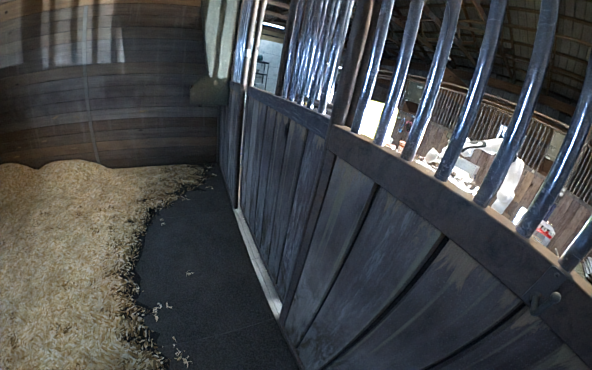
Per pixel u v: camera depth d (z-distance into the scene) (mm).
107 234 1333
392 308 415
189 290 1186
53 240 1041
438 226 310
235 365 857
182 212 1838
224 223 1848
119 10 1326
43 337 494
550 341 126
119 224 1469
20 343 366
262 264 1535
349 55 461
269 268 1392
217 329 1014
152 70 1885
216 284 1285
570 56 2006
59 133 1563
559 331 117
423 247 343
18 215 1007
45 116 1365
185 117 2378
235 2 1497
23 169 1332
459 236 276
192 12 1747
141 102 2003
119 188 1883
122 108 1910
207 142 2698
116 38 1478
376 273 452
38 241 952
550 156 2194
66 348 539
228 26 1604
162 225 1624
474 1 1966
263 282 1392
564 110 3093
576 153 127
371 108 3174
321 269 669
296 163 897
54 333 557
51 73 1206
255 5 1179
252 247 1669
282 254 1157
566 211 1961
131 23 1479
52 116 1425
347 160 510
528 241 185
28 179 1345
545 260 157
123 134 2060
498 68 4607
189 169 2585
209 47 1637
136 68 1776
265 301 1260
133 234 1434
